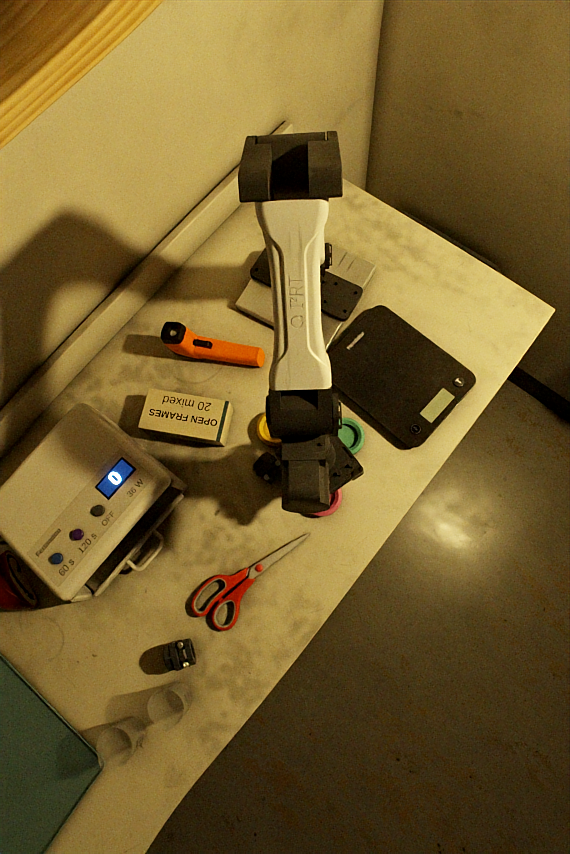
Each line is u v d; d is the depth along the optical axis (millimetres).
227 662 715
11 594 718
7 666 728
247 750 1463
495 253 1280
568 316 1277
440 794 1391
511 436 1677
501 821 1368
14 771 689
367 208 916
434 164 1170
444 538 1600
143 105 634
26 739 698
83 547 672
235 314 873
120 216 737
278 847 1385
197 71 667
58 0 321
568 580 1533
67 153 590
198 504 783
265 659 713
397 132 1162
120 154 660
